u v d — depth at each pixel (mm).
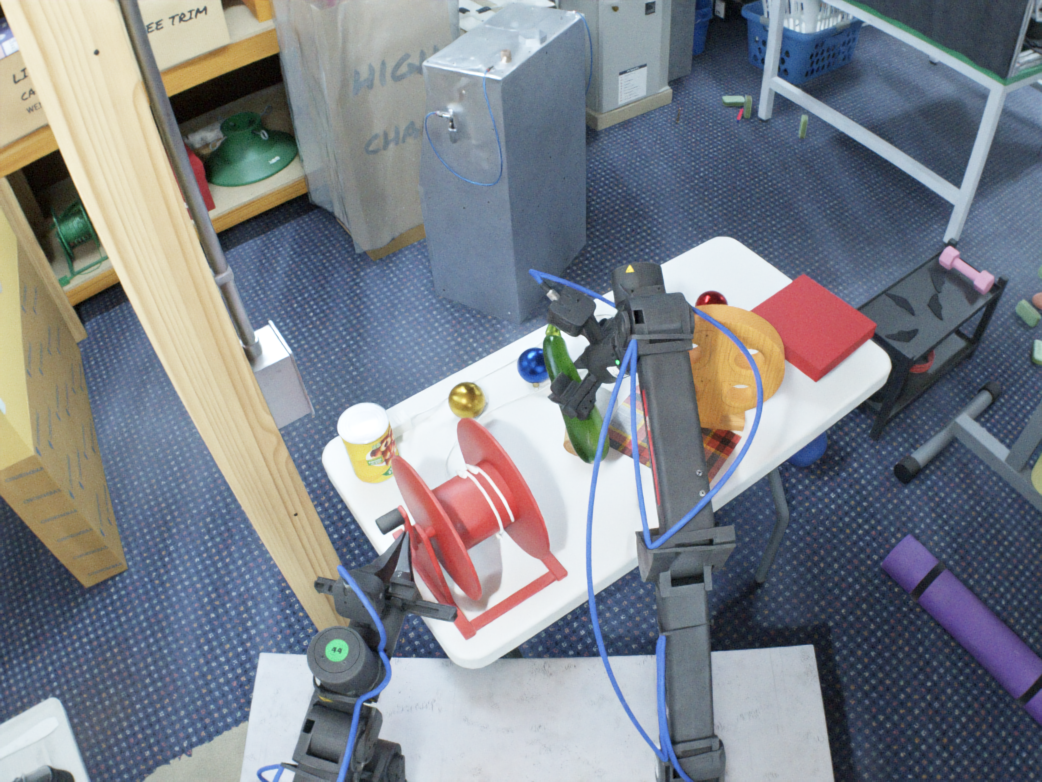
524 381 1324
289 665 1097
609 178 2955
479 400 1243
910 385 2141
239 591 1902
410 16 2182
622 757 992
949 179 2918
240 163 2728
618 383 802
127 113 624
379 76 2257
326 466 1232
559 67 2070
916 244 2649
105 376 2420
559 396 976
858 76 3495
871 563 1861
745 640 1759
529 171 2145
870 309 2022
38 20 522
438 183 2201
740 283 1456
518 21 2056
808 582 1843
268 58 3571
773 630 1770
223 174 2733
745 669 1061
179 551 1983
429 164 2165
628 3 2838
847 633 1747
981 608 1641
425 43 2272
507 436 1251
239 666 1769
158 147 664
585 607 1842
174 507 2075
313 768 747
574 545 1119
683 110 3278
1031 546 1842
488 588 1081
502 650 1041
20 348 1775
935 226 2716
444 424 1273
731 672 1060
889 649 1708
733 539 782
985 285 2013
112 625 1839
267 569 1942
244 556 1969
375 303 2563
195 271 771
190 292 783
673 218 2778
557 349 1068
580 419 987
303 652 1792
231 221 2685
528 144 2082
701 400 1193
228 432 933
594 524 1139
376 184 2507
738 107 3288
